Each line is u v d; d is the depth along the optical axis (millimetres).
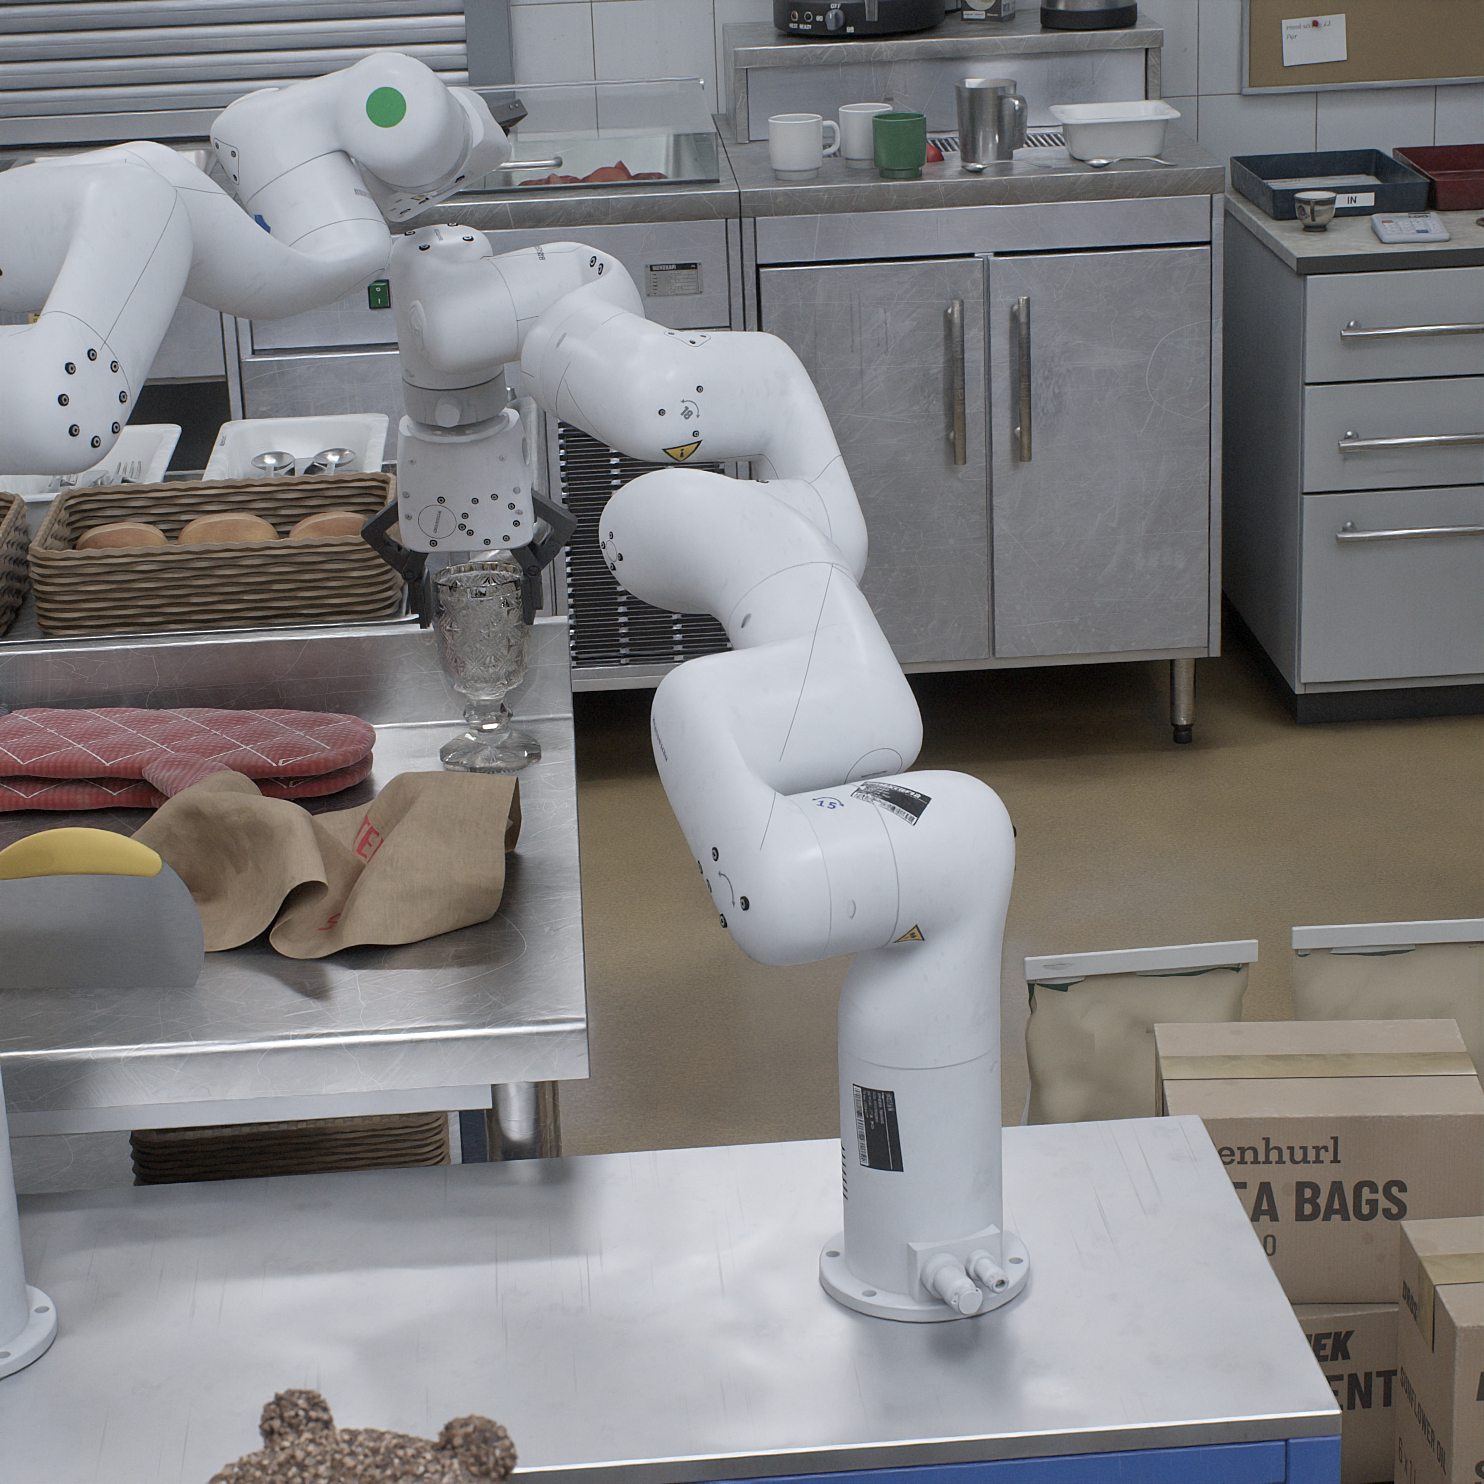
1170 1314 1993
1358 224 5316
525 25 5603
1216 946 3213
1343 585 5258
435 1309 2034
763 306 4995
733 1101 4136
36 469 1910
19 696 2725
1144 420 5083
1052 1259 2063
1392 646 5295
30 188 1959
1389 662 5303
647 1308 2025
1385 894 4688
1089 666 5703
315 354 4971
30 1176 3420
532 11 5597
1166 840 4918
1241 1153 2911
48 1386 1966
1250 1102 2924
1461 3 5663
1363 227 5291
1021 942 4576
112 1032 2189
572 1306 2031
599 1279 2062
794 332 5010
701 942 4621
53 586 2858
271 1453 1116
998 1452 1876
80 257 1911
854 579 2059
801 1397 1919
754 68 5339
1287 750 5266
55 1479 1868
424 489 2534
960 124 5091
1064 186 4983
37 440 1887
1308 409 5165
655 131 5530
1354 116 5730
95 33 5531
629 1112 4119
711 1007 4410
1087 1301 2012
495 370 2494
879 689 1988
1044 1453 1878
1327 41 5669
